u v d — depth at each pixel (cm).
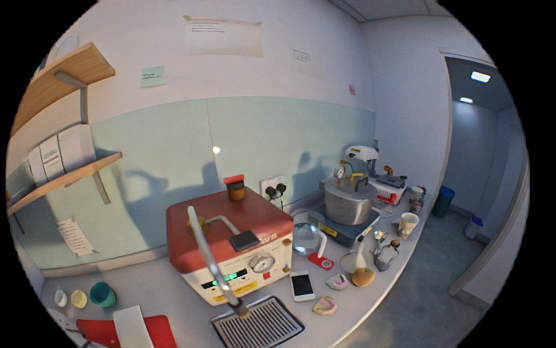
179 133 43.5
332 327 24.7
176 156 45.5
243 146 56.9
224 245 27.7
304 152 73.6
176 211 38.8
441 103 51.1
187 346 18.6
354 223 54.6
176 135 43.2
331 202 57.9
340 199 52.8
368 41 70.2
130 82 28.4
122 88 27.7
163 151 42.7
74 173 15.1
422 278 81.0
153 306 28.9
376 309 73.1
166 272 44.0
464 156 120.1
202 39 33.3
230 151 55.0
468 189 120.8
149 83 32.0
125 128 33.2
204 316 29.6
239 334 23.9
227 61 41.7
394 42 53.5
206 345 20.2
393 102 84.1
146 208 44.5
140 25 18.0
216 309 32.5
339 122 80.6
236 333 24.1
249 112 53.2
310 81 61.9
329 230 58.8
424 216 59.3
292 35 47.4
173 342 18.4
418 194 66.9
